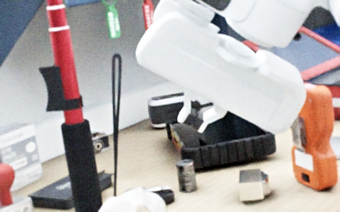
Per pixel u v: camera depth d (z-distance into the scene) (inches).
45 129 43.80
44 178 40.15
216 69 28.85
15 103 43.66
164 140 45.46
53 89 26.72
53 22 26.15
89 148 27.20
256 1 26.44
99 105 48.41
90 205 27.48
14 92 43.58
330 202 30.08
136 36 54.03
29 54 44.60
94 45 49.90
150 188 32.76
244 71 28.91
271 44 27.21
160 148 43.50
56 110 26.91
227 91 29.28
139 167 39.79
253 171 32.56
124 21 52.75
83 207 27.49
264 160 37.81
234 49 28.63
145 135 47.62
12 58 43.39
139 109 52.00
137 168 39.64
